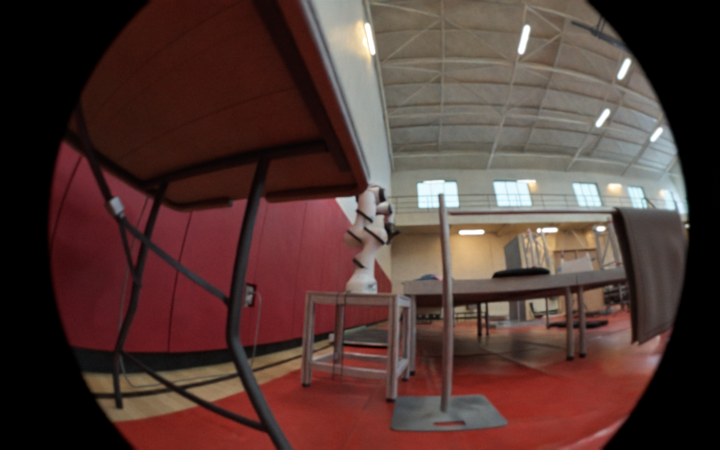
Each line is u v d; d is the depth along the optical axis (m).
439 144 13.784
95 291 0.463
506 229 10.727
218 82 0.278
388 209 1.851
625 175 11.101
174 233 0.868
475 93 9.664
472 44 8.133
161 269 0.786
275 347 1.707
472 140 13.358
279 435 0.259
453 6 6.701
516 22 6.593
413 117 11.414
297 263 2.107
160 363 0.721
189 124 0.352
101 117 0.263
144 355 0.650
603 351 1.028
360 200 1.392
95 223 0.483
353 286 1.142
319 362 1.023
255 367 1.189
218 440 0.395
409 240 12.784
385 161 11.096
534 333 2.742
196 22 0.175
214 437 0.402
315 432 0.558
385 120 10.946
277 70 0.274
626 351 0.825
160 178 0.507
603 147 11.211
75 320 0.349
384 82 10.583
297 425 0.588
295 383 1.018
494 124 12.005
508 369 1.203
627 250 0.780
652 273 0.627
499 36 7.452
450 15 6.911
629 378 0.485
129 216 0.636
